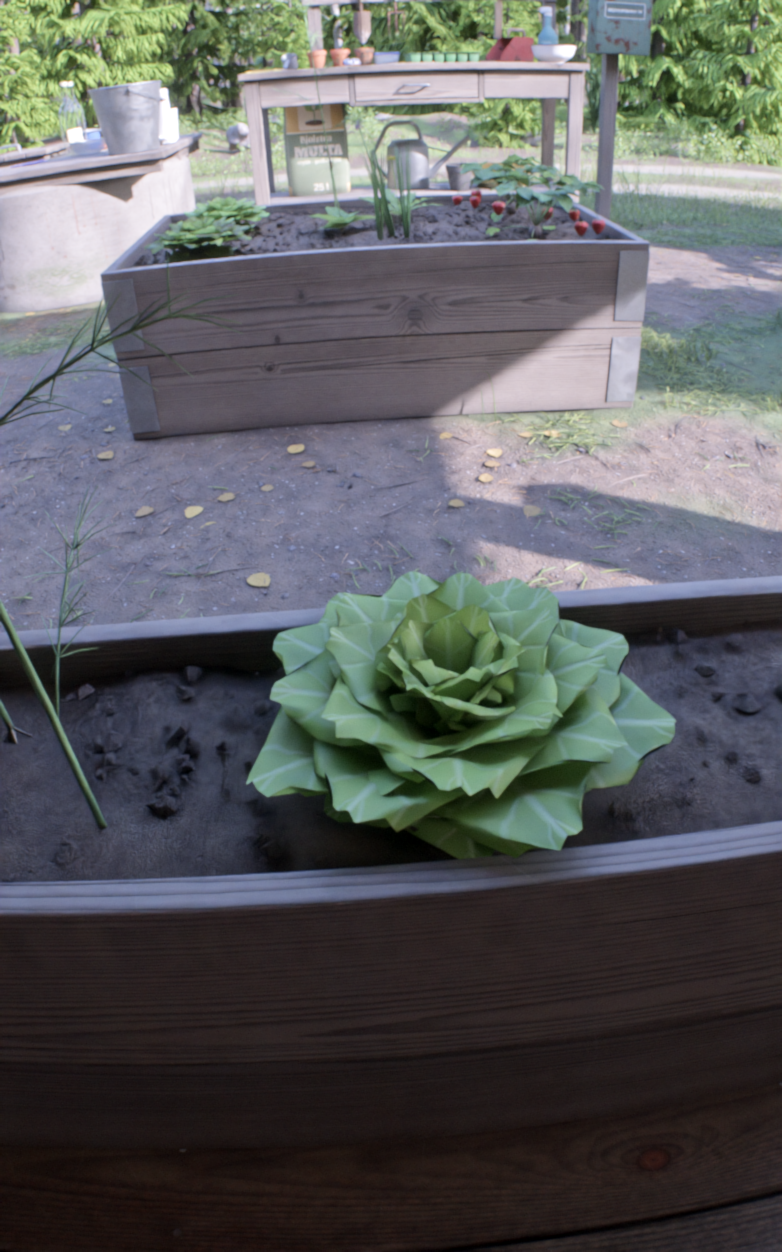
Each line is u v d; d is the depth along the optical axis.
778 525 1.442
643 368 2.121
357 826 0.471
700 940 0.449
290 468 1.699
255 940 0.411
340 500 1.570
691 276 3.009
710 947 0.457
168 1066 0.515
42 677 0.590
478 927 0.416
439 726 0.447
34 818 0.482
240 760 0.512
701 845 0.407
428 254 1.644
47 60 8.957
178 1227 0.581
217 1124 0.593
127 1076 0.524
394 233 1.840
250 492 1.615
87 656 0.580
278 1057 0.509
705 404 1.914
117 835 0.462
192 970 0.428
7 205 2.760
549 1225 0.574
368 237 1.881
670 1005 0.504
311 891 0.398
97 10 8.721
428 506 1.539
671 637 0.591
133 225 2.980
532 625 0.483
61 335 2.697
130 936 0.404
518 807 0.410
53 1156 0.627
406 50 10.346
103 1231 0.576
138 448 1.830
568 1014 0.496
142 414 1.822
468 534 1.436
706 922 0.436
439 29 9.865
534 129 8.188
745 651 0.580
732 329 2.433
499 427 1.823
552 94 3.130
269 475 1.677
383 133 3.467
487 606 0.512
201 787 0.497
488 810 0.411
